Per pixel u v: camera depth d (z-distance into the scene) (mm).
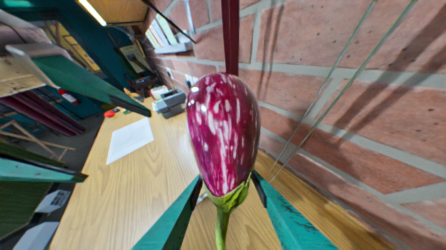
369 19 83
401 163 108
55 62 70
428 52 72
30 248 822
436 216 106
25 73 70
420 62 76
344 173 159
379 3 77
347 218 182
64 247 242
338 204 195
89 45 2362
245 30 167
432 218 109
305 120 165
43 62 67
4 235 903
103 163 428
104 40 2459
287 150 229
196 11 234
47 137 2354
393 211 132
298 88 149
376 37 84
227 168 60
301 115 165
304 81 139
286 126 198
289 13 117
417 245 130
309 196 229
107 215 282
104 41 2466
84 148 1870
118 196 318
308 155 193
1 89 67
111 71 2775
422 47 73
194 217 255
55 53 73
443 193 97
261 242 210
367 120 111
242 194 64
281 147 238
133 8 455
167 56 624
